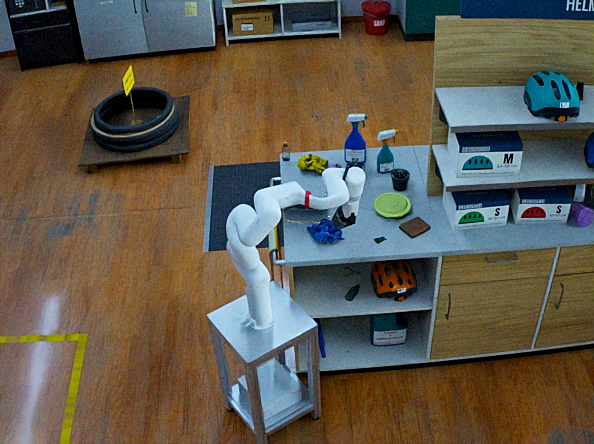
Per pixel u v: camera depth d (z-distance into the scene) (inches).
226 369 133.87
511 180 117.92
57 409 143.85
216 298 166.05
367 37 259.46
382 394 143.27
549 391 139.91
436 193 133.66
